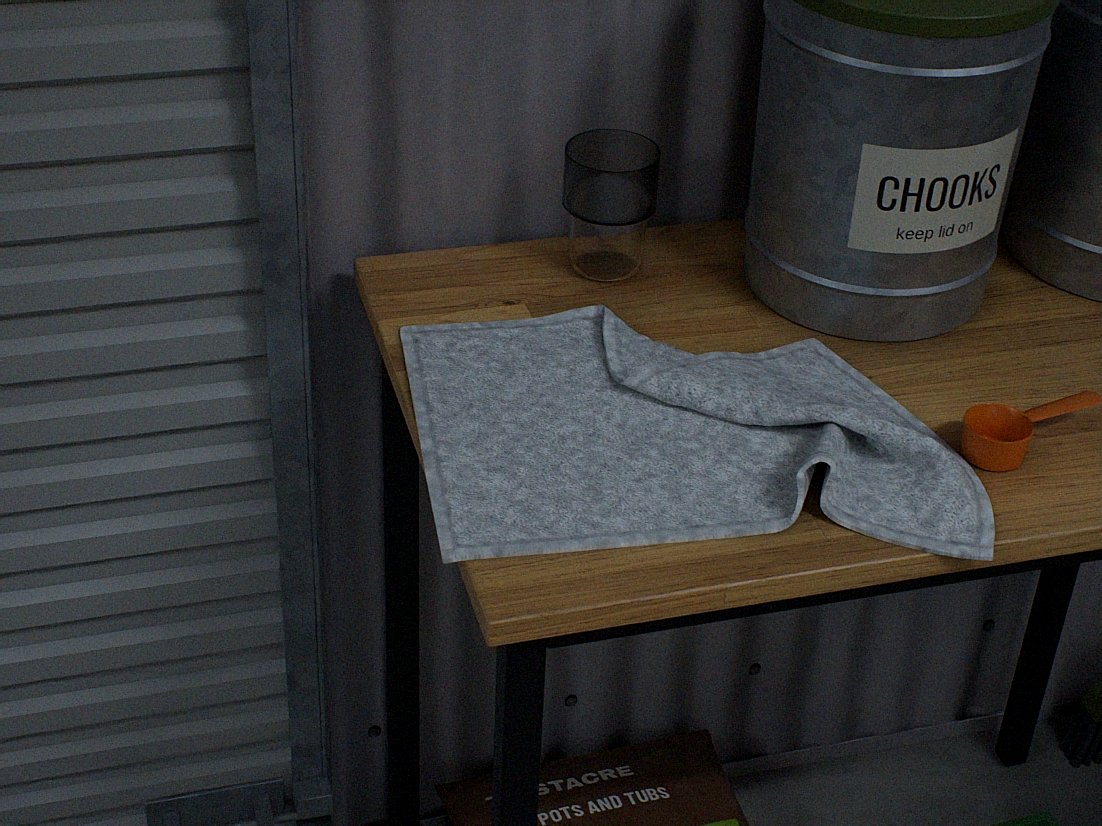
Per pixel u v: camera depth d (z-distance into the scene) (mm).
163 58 1415
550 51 1564
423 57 1529
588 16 1546
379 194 1599
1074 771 2208
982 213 1463
